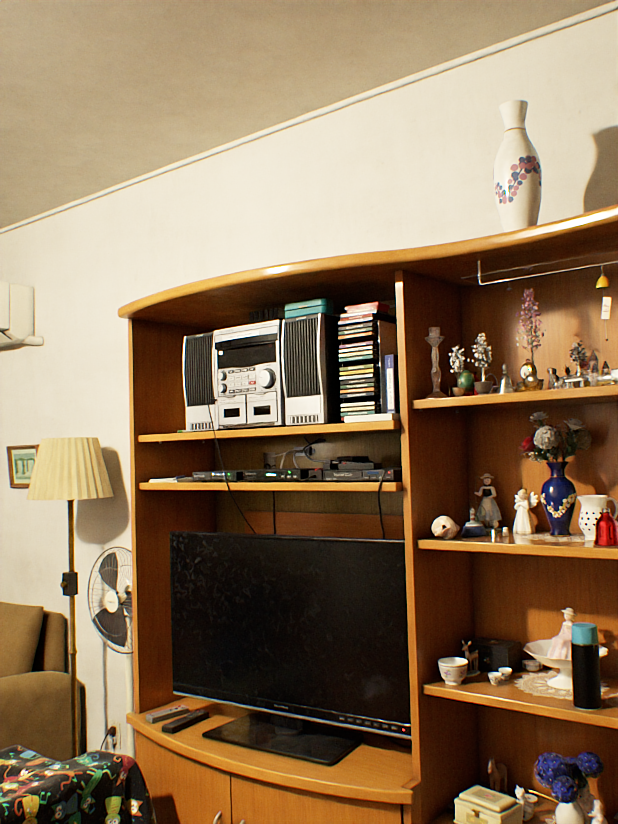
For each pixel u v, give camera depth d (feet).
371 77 8.582
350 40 7.790
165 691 9.290
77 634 12.101
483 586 7.795
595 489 7.135
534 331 7.011
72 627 10.978
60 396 12.542
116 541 11.565
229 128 9.818
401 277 7.144
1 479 13.571
